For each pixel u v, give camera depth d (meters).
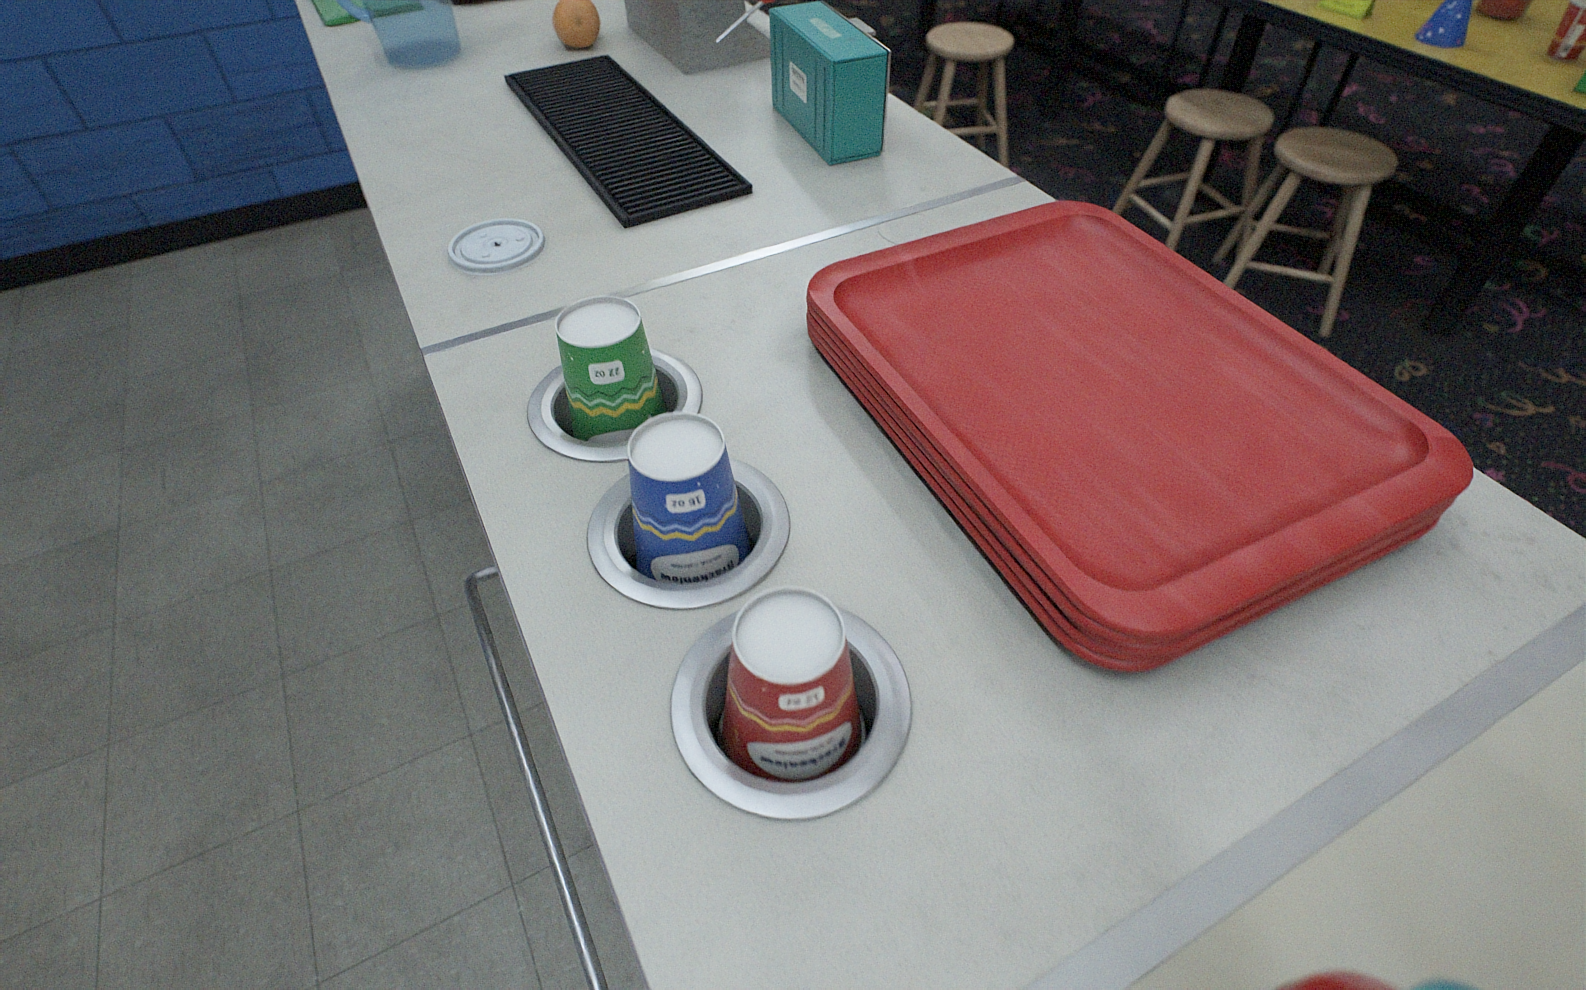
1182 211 2.418
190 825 1.429
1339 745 0.449
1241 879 0.401
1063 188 2.976
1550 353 2.288
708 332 0.715
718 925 0.390
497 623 1.711
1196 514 0.515
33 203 2.486
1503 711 0.460
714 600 0.516
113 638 1.696
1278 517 0.508
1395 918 0.389
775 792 0.430
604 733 0.458
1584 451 2.022
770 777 0.457
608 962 1.276
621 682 0.480
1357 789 0.431
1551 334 2.348
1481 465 1.993
